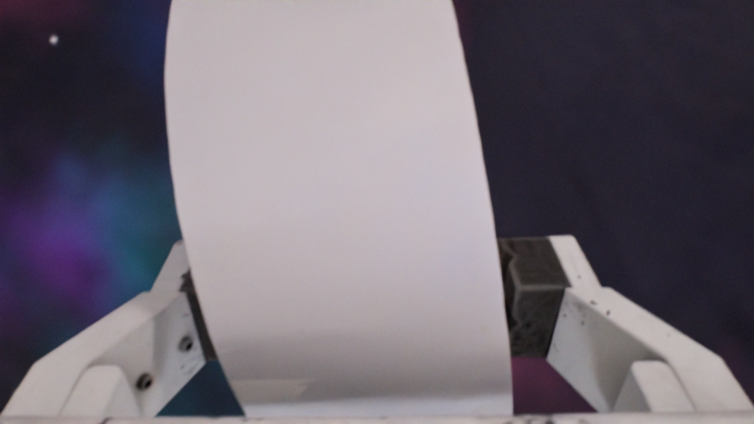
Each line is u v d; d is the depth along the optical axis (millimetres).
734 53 242
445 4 75
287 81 75
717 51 242
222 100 76
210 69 78
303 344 79
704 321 241
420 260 74
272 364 81
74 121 247
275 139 74
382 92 73
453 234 73
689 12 243
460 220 72
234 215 75
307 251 74
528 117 243
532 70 244
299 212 74
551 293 91
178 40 81
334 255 74
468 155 71
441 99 72
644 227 242
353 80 74
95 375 73
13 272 247
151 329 85
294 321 77
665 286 242
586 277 92
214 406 245
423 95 72
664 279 242
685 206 242
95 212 247
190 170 75
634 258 242
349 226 73
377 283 75
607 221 243
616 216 242
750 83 242
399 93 73
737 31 242
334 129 73
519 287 90
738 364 241
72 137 247
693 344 77
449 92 72
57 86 247
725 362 241
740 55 242
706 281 242
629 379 74
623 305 85
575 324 90
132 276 246
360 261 74
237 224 75
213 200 75
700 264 242
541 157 243
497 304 75
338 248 74
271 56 77
